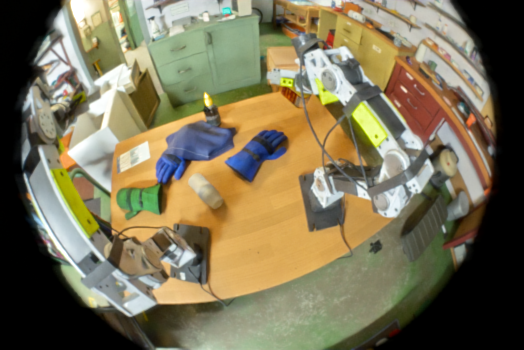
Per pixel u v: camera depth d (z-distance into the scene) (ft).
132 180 2.208
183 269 1.505
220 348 1.969
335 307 2.646
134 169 2.319
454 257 1.962
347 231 1.747
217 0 5.076
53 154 0.345
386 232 3.665
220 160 2.388
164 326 2.204
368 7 5.337
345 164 1.480
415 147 0.751
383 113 0.829
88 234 0.337
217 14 5.624
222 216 1.948
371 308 2.349
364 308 2.416
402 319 1.643
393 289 2.522
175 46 4.921
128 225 1.799
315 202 1.752
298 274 1.512
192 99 6.879
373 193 0.928
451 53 2.622
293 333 2.299
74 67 4.120
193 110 6.628
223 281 1.485
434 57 3.475
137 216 1.891
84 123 3.681
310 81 1.216
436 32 2.841
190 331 2.256
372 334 1.693
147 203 1.859
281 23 10.858
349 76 0.946
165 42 4.663
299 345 2.002
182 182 2.206
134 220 1.853
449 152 3.389
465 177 2.999
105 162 3.529
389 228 3.714
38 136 0.255
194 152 2.356
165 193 2.109
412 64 3.558
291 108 2.903
